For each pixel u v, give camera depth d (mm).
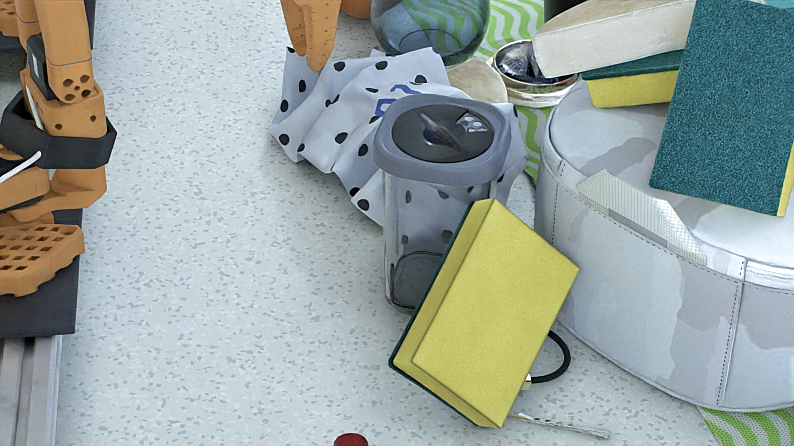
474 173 987
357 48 1316
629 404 1009
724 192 940
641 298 990
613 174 987
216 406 1002
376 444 979
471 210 999
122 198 1160
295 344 1046
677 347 988
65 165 1017
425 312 968
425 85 1163
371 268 1105
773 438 987
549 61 1039
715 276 946
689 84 950
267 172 1186
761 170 934
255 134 1223
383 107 1159
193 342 1046
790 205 958
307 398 1008
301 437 983
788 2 1366
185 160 1196
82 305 1071
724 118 943
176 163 1193
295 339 1049
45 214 1055
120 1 1366
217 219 1143
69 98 988
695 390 997
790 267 931
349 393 1012
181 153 1202
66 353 1036
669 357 997
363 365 1032
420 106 1039
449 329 961
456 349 962
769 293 937
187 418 993
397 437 984
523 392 1016
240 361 1033
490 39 1328
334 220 1145
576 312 1041
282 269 1103
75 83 981
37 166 1010
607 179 949
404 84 1165
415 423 993
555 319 1068
